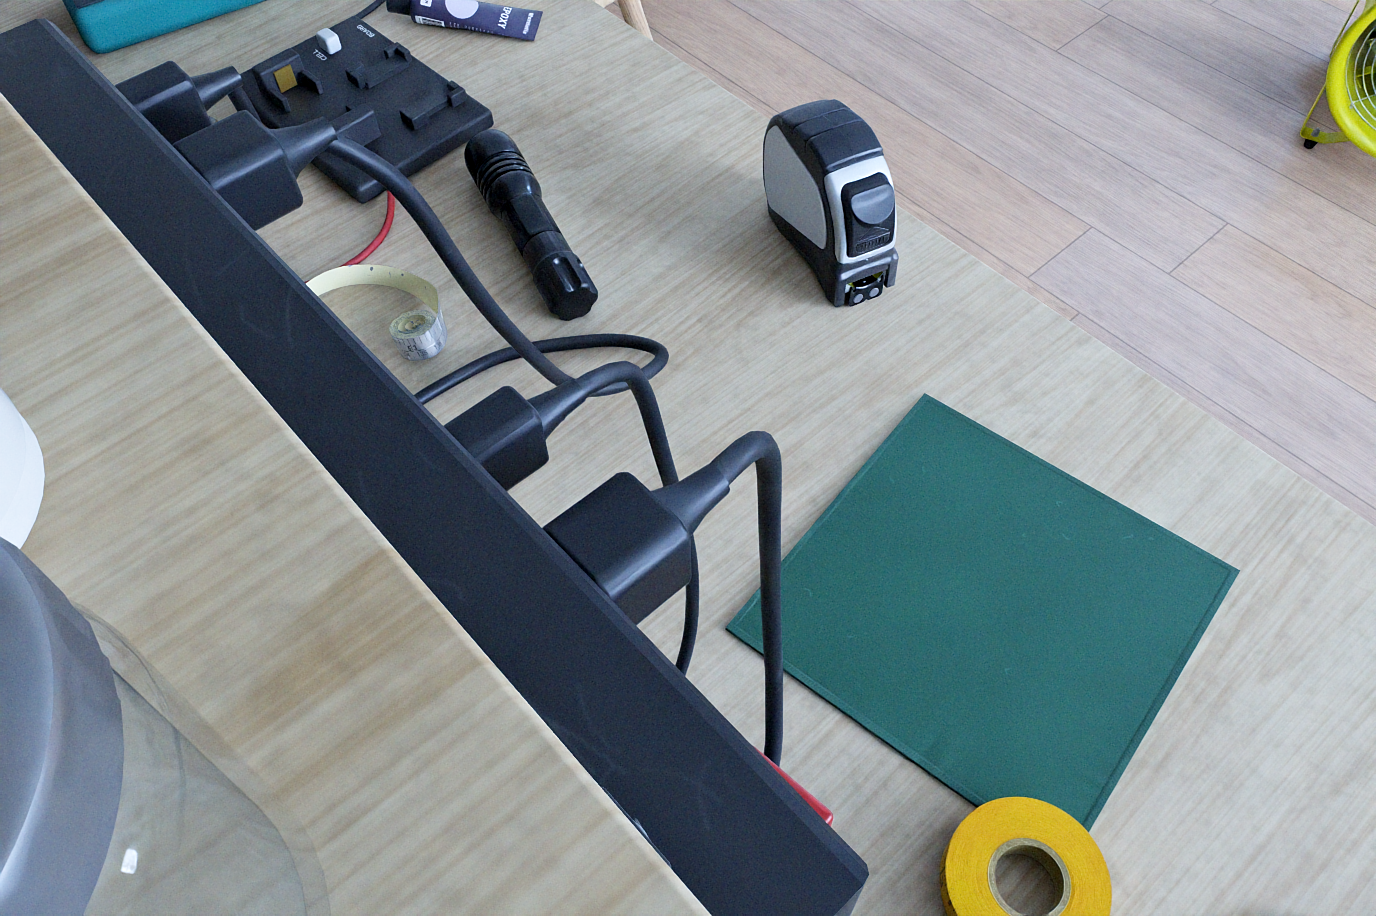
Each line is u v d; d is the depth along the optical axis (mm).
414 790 162
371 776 164
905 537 530
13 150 247
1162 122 2088
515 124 714
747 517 540
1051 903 435
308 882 155
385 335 611
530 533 228
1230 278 1854
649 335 609
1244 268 1867
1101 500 540
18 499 182
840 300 611
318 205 673
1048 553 523
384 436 243
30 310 218
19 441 184
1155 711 478
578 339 598
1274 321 1797
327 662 174
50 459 198
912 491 545
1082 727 474
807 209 603
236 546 187
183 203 287
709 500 259
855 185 569
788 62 2209
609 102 726
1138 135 2067
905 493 544
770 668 414
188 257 276
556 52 758
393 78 718
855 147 571
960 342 603
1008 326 609
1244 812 455
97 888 155
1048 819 436
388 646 176
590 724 204
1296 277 1853
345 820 160
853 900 192
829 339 605
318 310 265
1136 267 1871
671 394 585
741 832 192
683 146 700
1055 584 514
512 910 152
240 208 323
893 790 462
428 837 158
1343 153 2031
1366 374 1731
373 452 240
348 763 165
